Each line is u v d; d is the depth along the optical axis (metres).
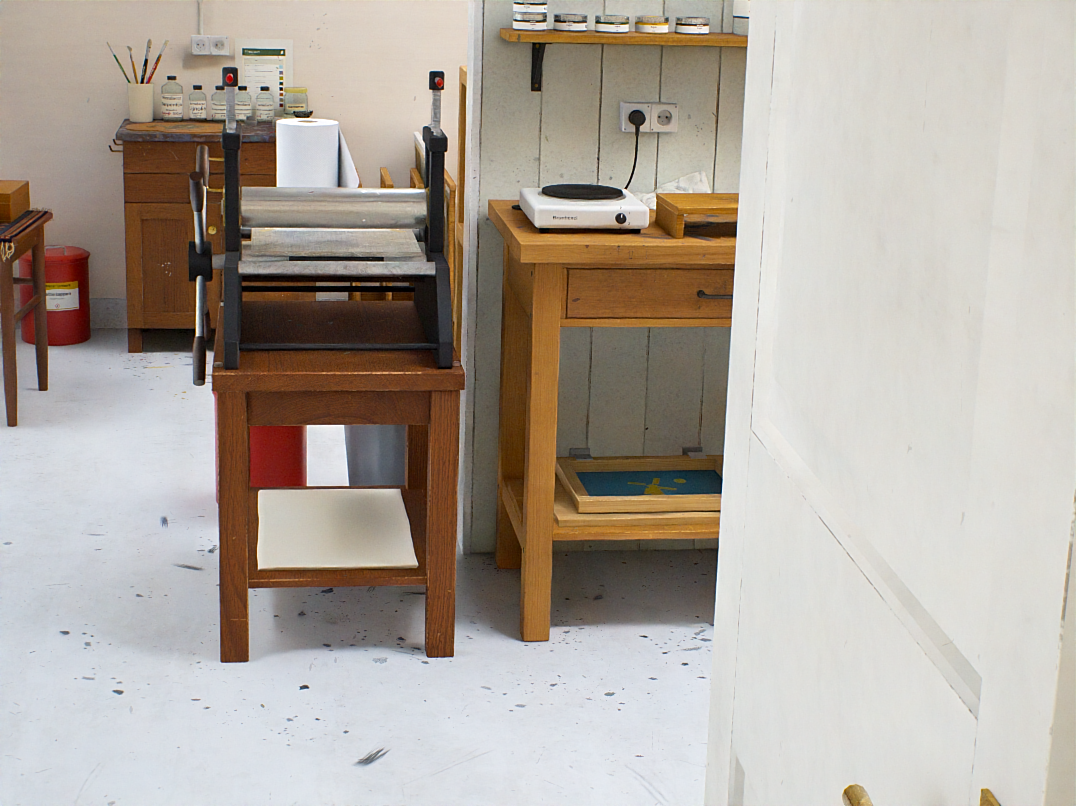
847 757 1.436
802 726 1.574
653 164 4.562
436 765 3.592
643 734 3.754
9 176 6.875
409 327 4.323
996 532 1.114
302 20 6.875
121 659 4.039
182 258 6.621
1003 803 1.101
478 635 4.232
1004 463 1.101
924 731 1.250
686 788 3.531
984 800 1.119
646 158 4.556
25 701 3.817
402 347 3.953
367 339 4.193
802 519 1.576
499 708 3.854
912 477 1.289
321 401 3.931
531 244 3.937
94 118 6.863
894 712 1.317
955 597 1.211
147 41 6.656
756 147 1.750
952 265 1.207
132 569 4.574
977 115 1.161
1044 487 1.040
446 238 7.153
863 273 1.410
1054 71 1.027
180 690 3.892
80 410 5.945
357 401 3.942
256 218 4.109
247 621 4.018
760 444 1.732
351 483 5.103
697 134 4.558
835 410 1.487
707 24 4.384
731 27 4.502
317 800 3.439
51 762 3.555
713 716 1.939
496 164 4.510
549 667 4.067
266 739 3.680
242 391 3.880
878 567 1.379
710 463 4.578
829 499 1.527
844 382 1.461
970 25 1.175
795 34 1.655
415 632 4.238
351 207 4.128
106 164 6.911
